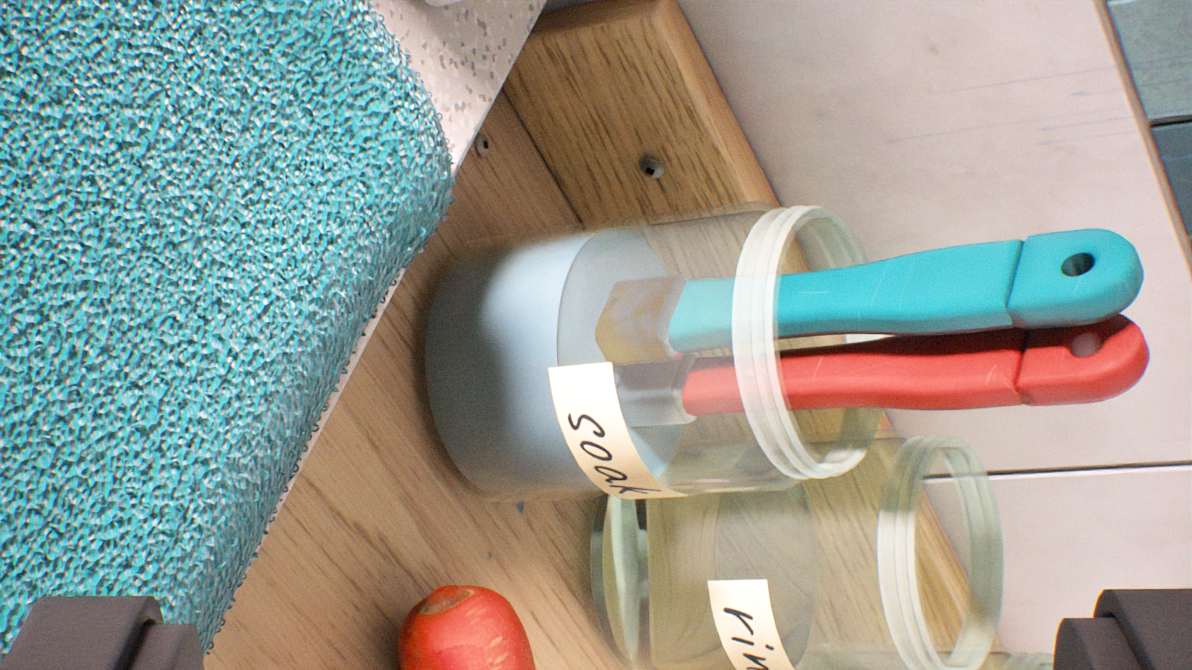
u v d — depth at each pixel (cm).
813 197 70.7
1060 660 9.6
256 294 47.1
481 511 66.6
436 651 59.5
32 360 41.3
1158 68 62.0
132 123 44.3
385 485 62.4
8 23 41.5
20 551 40.7
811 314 59.8
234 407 46.0
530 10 62.1
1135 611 9.2
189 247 45.5
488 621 59.9
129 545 43.0
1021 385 56.9
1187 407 72.5
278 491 48.0
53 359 41.8
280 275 47.8
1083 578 81.4
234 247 46.7
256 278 47.2
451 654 59.4
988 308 56.6
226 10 47.0
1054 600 83.1
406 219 51.8
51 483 41.3
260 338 47.0
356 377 61.5
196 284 45.6
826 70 66.3
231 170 46.9
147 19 44.9
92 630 9.2
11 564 40.4
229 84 47.0
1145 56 61.8
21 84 41.6
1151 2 60.3
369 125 50.5
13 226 41.2
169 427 44.4
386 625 61.9
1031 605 83.8
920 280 58.4
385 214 51.0
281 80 48.4
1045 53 63.0
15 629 40.4
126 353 43.6
